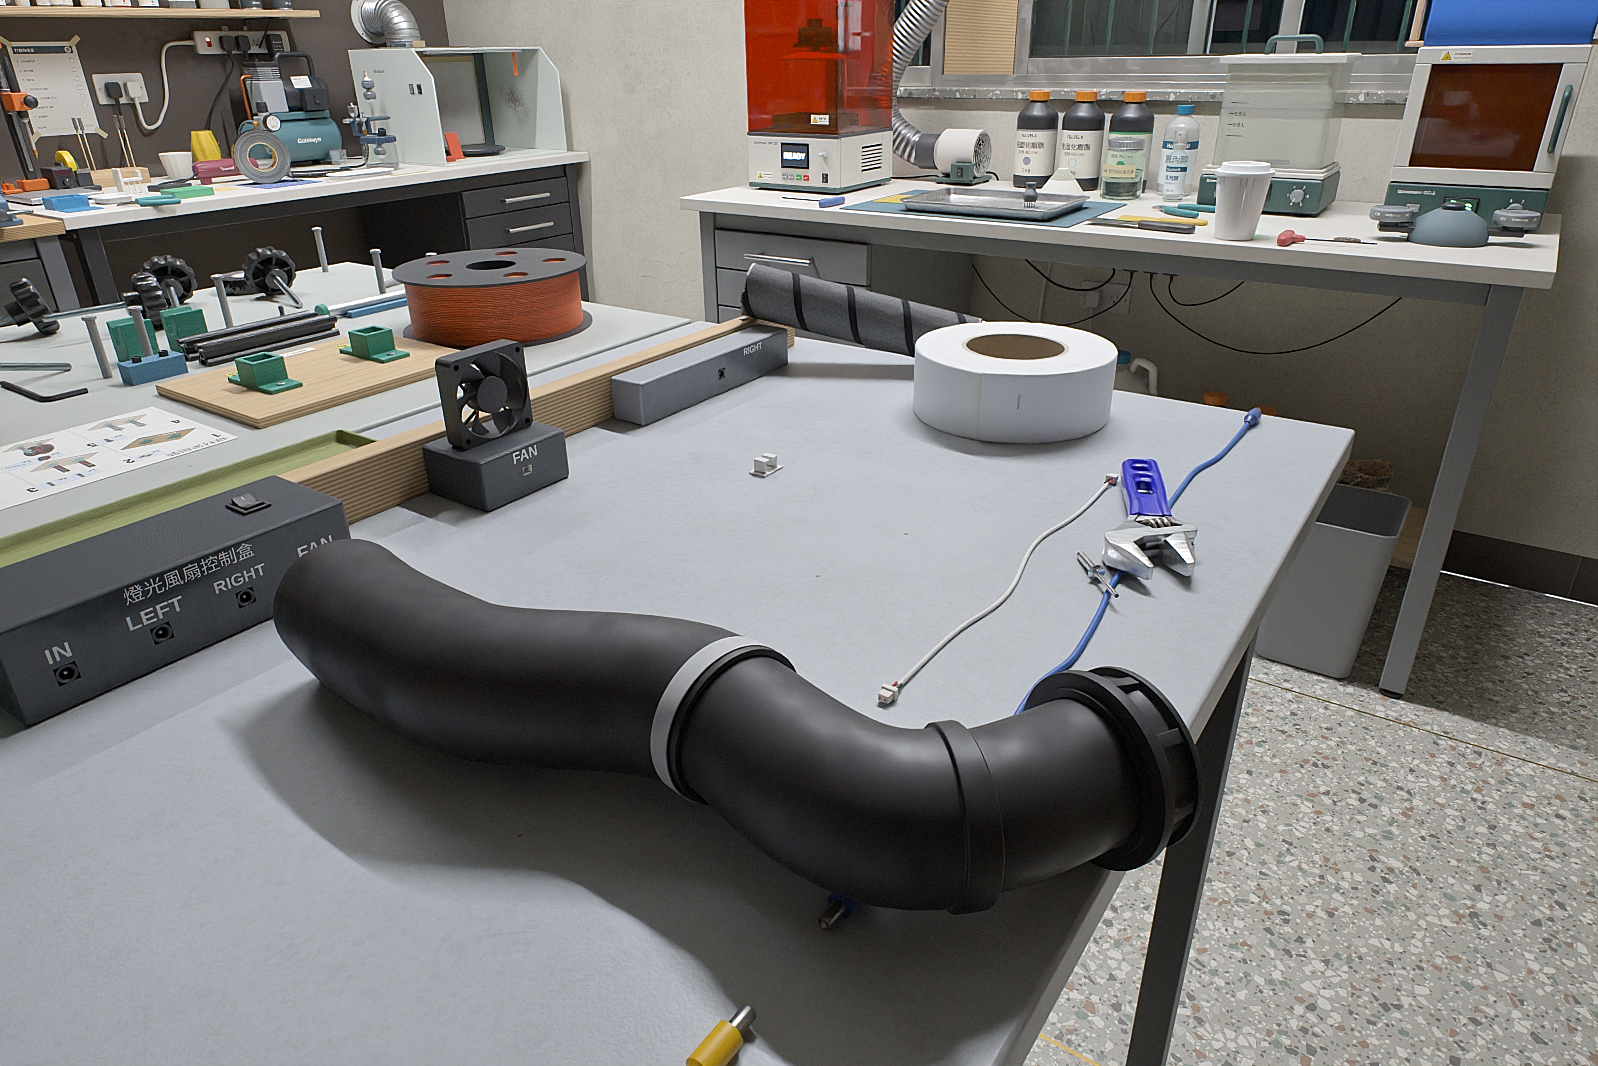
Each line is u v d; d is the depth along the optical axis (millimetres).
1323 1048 1156
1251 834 1467
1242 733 1680
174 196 2265
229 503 547
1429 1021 1185
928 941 337
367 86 2780
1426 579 1657
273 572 530
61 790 414
